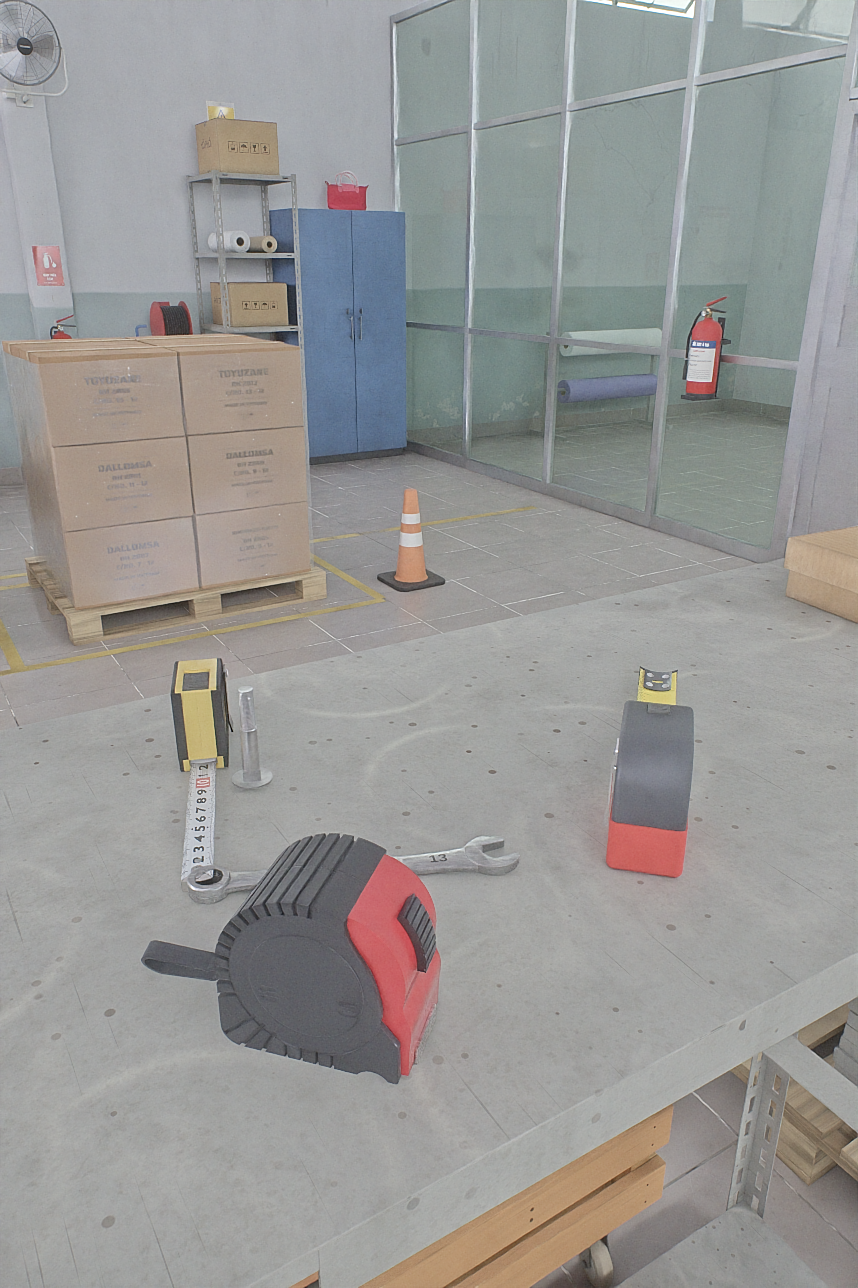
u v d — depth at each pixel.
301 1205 0.322
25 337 6.340
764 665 0.752
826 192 4.215
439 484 6.664
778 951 0.440
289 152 6.828
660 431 5.372
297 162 6.879
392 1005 0.358
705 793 0.570
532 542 5.292
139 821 0.540
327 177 7.026
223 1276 0.300
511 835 0.528
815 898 0.477
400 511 5.941
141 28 6.109
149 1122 0.353
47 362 3.506
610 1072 0.375
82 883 0.487
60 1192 0.327
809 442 4.538
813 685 0.717
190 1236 0.312
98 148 6.201
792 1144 1.627
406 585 4.514
